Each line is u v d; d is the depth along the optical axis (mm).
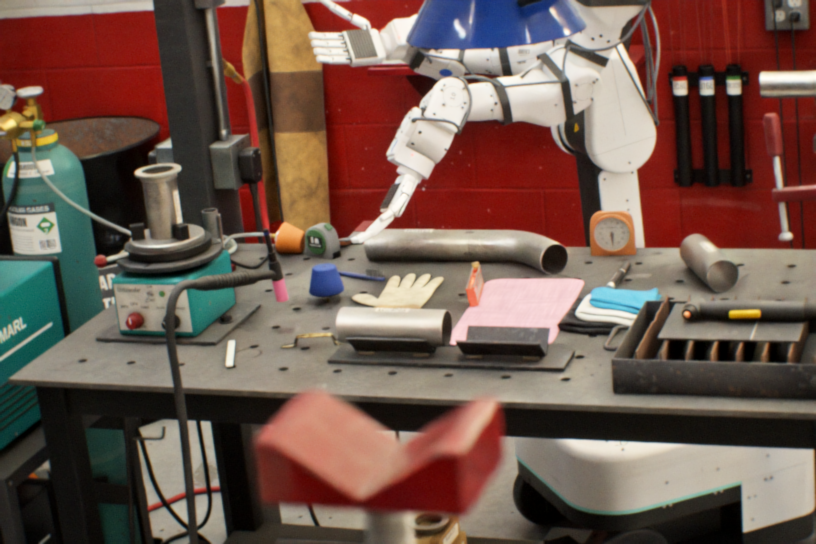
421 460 819
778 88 4054
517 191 4958
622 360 2672
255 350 3039
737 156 4662
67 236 3613
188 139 3838
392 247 3444
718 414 2594
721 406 2600
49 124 5296
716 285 3132
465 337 2995
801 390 2591
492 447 859
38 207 3576
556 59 3487
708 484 3755
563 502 3814
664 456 3696
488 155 4951
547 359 2841
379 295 3267
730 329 2706
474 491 831
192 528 2908
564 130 3758
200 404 2947
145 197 3124
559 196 4921
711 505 3777
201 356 3035
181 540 4308
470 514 4302
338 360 2932
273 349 3036
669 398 2651
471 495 826
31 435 3436
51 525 3686
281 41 4914
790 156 4660
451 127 3357
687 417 2658
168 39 3774
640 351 2693
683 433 2668
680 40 4657
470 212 5028
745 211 4753
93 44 5259
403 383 2821
